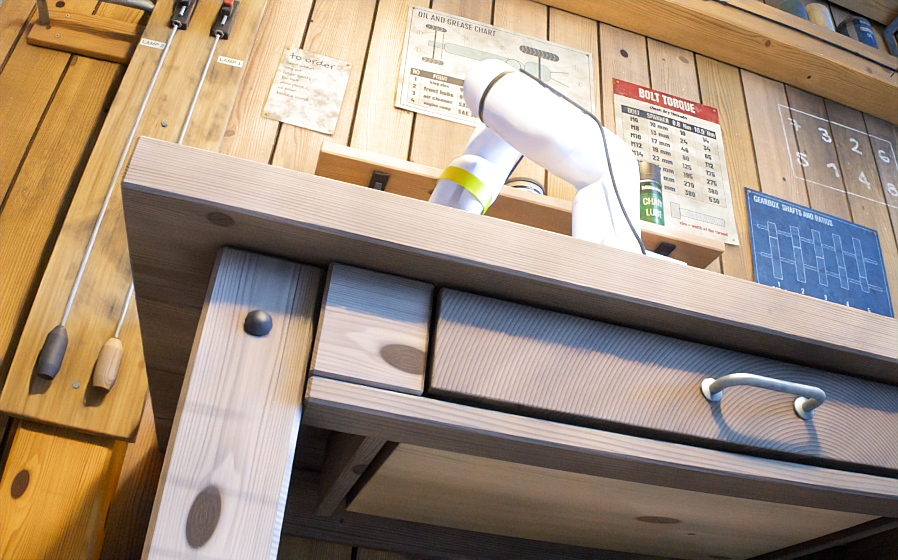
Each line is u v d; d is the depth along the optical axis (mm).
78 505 1002
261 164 606
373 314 615
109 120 1273
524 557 1189
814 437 665
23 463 1006
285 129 1562
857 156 2033
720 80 2015
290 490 1146
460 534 1181
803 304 690
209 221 599
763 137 1952
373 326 610
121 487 1159
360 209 611
